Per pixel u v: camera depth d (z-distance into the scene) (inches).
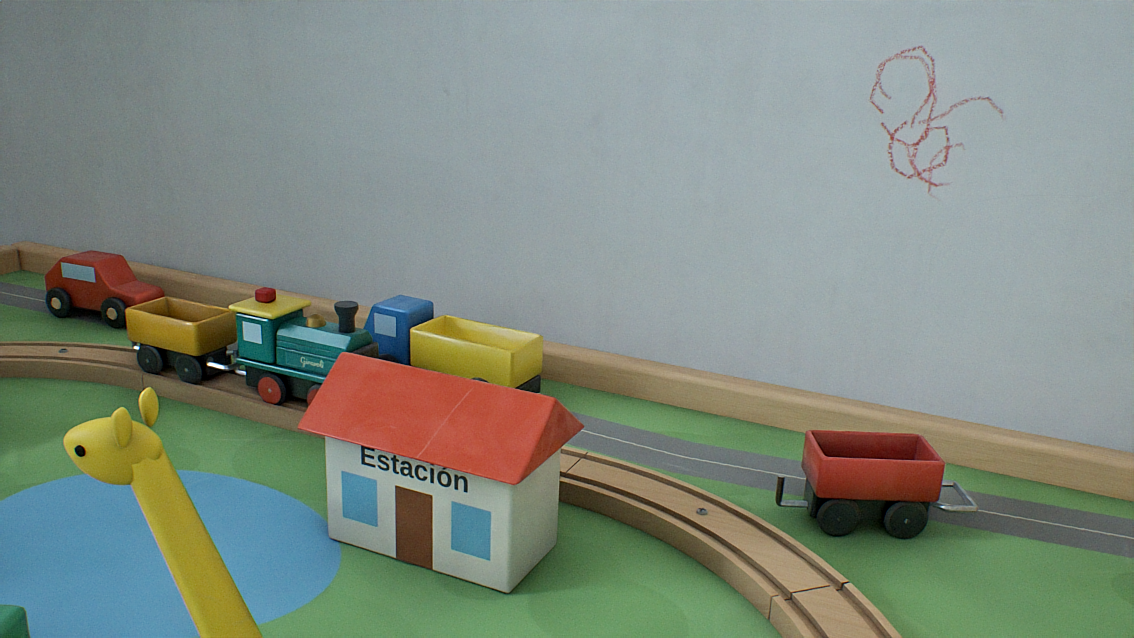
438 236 29.27
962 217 22.85
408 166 29.09
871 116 23.14
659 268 26.47
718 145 24.90
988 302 23.08
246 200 32.15
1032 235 22.31
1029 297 22.67
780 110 24.02
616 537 18.90
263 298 23.11
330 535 18.33
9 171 36.82
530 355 24.31
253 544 18.10
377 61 28.62
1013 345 23.09
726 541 18.02
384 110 28.95
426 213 29.24
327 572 17.31
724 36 24.14
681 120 25.15
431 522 17.18
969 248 22.96
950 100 22.32
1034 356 22.95
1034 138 21.79
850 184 23.75
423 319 25.66
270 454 21.74
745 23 23.84
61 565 17.17
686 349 26.73
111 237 35.35
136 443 9.41
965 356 23.62
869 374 24.74
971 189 22.61
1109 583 18.04
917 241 23.42
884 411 23.42
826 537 19.24
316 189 30.79
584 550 18.39
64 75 34.28
